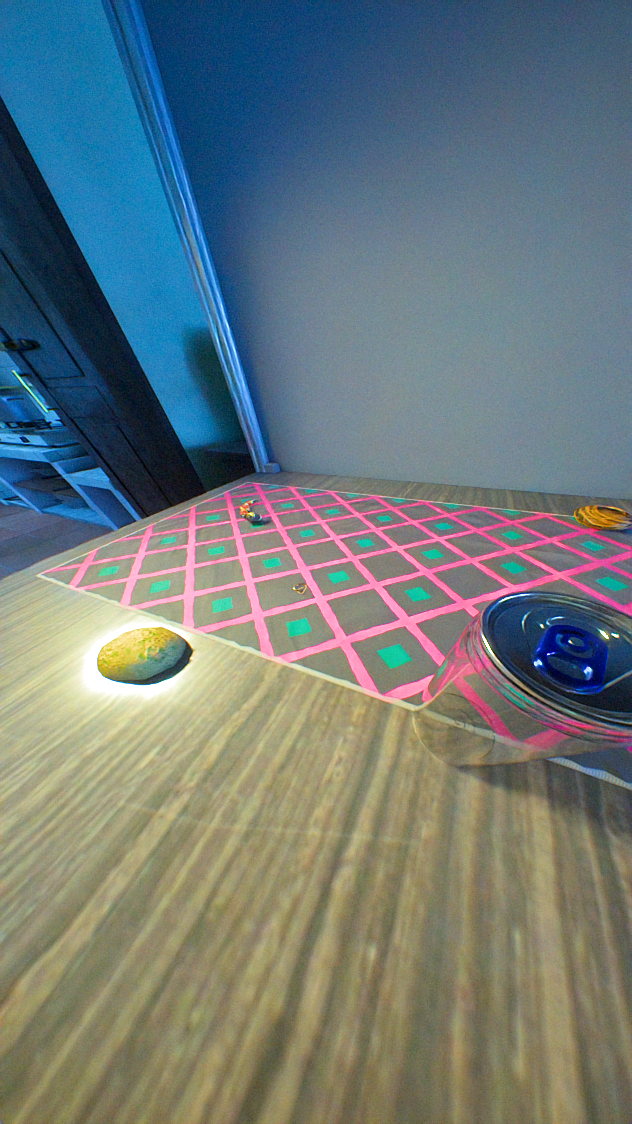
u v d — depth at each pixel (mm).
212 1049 99
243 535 428
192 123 345
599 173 277
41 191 567
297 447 651
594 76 245
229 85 315
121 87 620
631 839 139
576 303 343
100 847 144
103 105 607
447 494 539
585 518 397
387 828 146
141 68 312
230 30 290
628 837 140
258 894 129
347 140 315
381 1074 95
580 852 136
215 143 351
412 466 583
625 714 67
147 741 186
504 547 370
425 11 250
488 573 324
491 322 382
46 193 573
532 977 109
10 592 331
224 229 409
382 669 224
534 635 88
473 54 256
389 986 108
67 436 1565
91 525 2057
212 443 1124
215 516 493
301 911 124
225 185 375
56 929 123
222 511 510
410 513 471
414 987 108
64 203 604
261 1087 94
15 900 130
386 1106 91
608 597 283
